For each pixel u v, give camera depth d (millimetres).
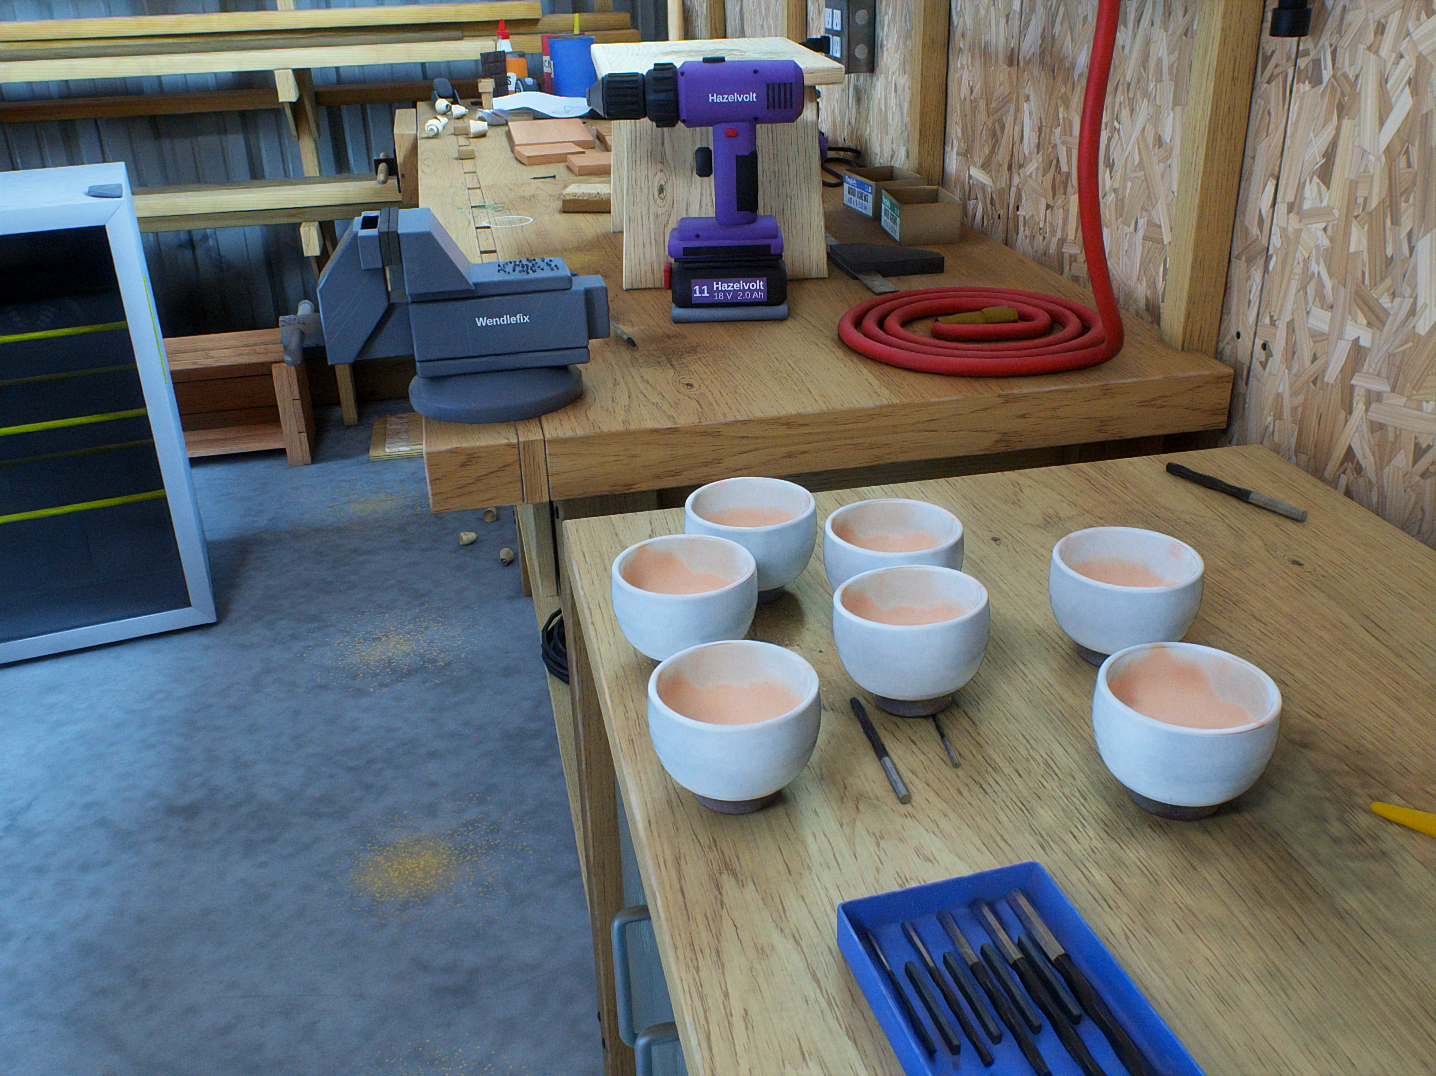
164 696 2431
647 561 834
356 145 3638
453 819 2072
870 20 2030
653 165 1405
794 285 1457
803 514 858
